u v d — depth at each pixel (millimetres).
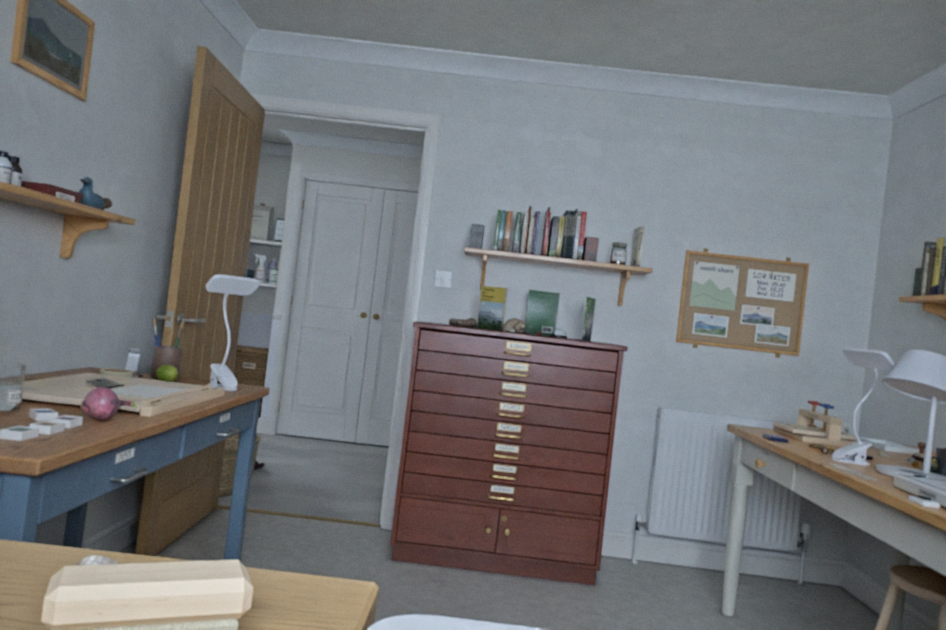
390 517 3618
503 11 3065
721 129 3637
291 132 5698
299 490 4163
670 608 3005
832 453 2517
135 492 3050
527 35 3288
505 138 3655
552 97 3654
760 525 3520
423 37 3455
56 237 2301
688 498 3525
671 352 3624
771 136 3632
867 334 3608
